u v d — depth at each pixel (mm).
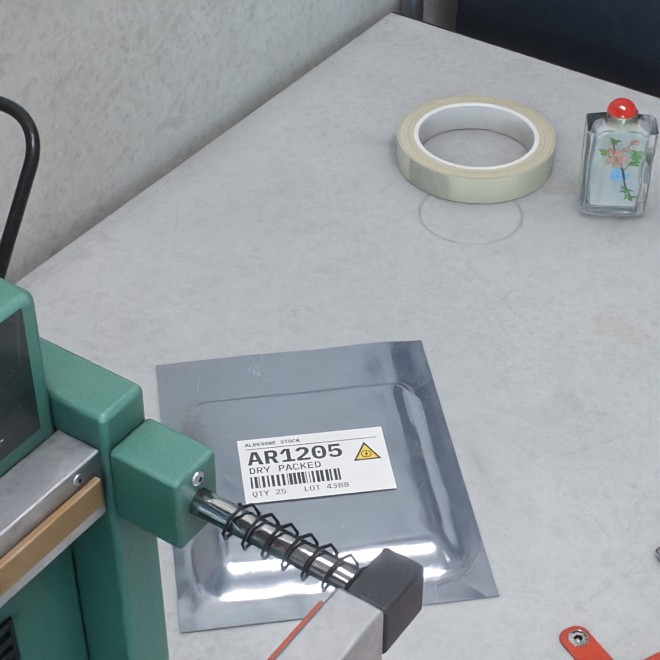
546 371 845
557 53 1177
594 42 1153
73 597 574
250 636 700
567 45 1168
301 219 957
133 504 523
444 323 877
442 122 1030
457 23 1217
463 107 1029
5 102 673
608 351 858
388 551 487
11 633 544
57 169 920
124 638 579
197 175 995
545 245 936
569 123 1047
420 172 975
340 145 1024
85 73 909
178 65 985
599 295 898
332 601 468
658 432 807
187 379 838
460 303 891
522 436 804
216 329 872
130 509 526
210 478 520
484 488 774
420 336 868
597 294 899
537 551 741
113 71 931
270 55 1073
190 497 513
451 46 1130
